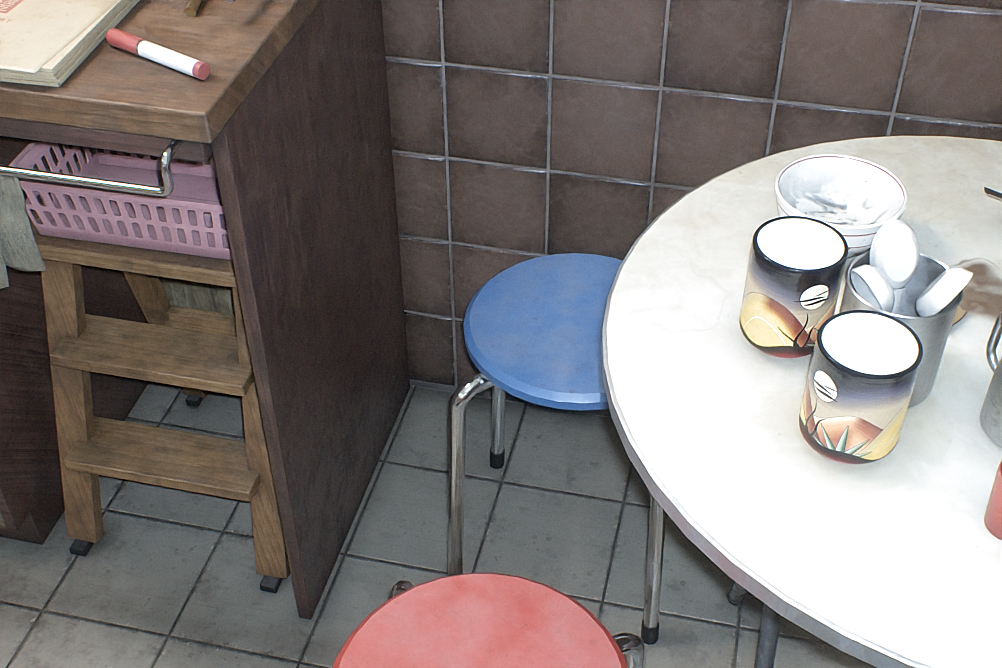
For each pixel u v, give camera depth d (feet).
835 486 3.286
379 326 6.315
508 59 5.634
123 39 4.220
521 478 6.598
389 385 6.675
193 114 3.960
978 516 3.206
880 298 3.266
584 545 6.252
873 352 3.346
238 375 5.484
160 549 6.242
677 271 3.987
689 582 6.075
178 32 4.366
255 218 4.509
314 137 4.985
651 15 5.339
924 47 5.152
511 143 5.923
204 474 5.776
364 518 6.391
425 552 6.222
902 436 3.424
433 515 6.405
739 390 3.566
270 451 5.171
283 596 6.020
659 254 4.055
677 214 4.225
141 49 4.185
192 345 5.636
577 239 6.198
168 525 6.360
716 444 3.404
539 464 6.674
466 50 5.654
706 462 3.353
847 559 3.101
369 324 6.135
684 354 3.684
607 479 6.590
